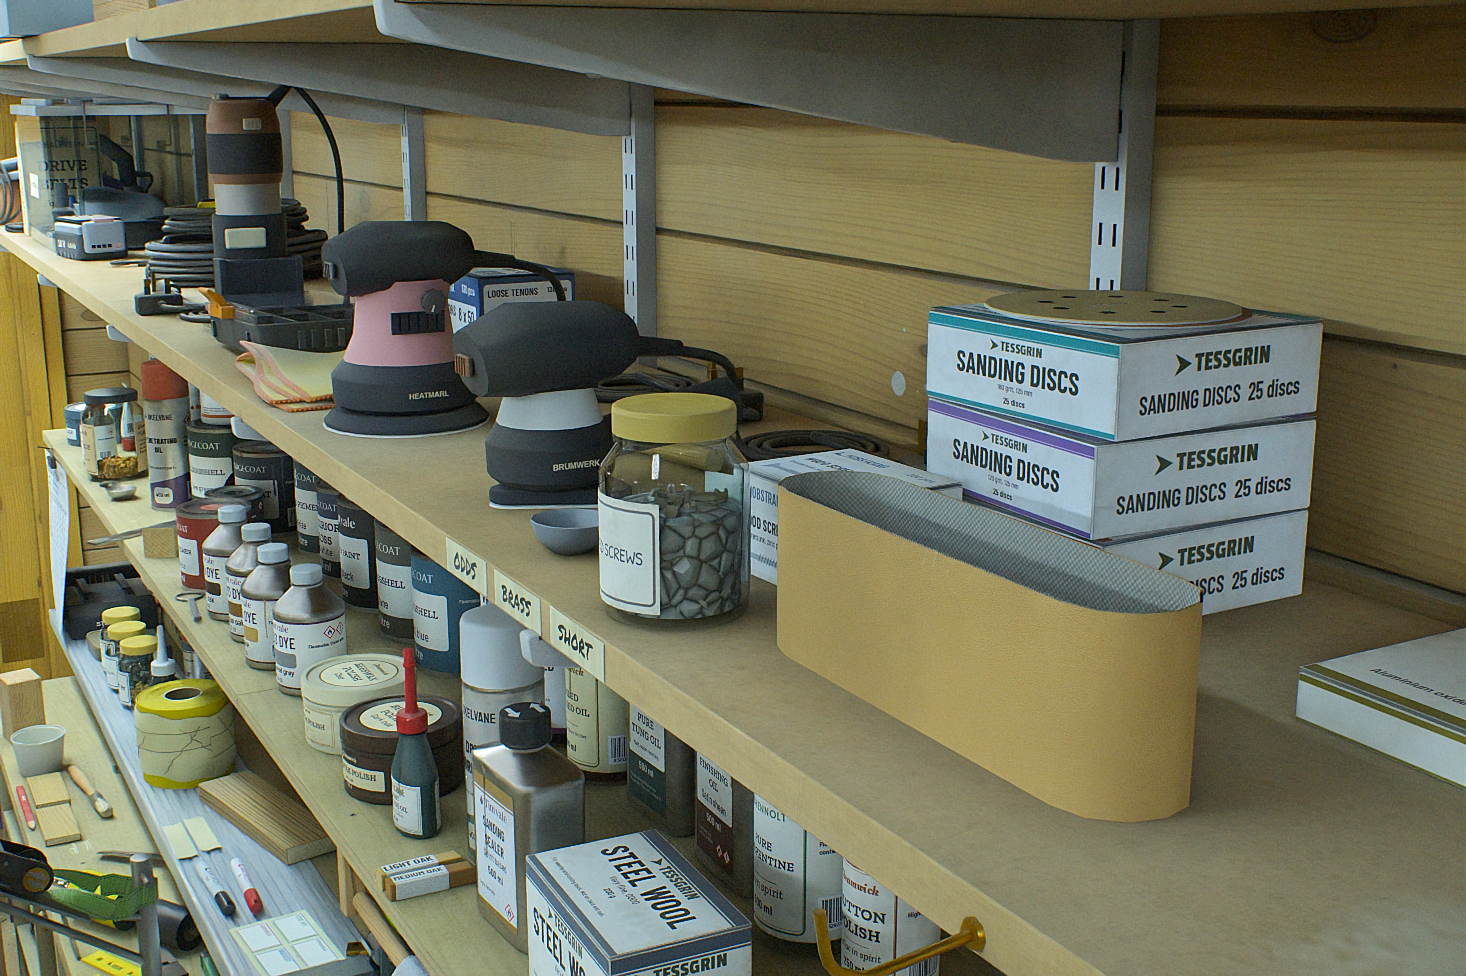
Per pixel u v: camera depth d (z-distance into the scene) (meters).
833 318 1.265
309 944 1.850
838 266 1.251
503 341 0.955
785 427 1.237
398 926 1.238
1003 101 0.897
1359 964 0.475
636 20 0.785
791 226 1.303
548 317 0.968
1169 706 0.563
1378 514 0.836
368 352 1.211
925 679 0.643
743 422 1.255
